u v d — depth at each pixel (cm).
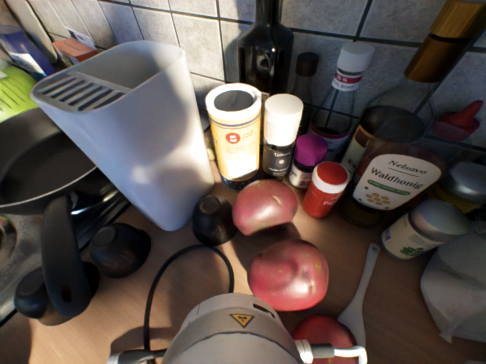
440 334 20.8
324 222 30.4
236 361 7.5
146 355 21.2
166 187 23.4
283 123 24.0
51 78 17.6
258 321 10.2
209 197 27.6
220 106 24.2
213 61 38.0
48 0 51.7
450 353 21.5
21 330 24.7
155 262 28.2
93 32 50.8
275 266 20.9
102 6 43.2
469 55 21.4
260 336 9.2
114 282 27.0
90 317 24.9
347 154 29.2
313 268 20.5
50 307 22.6
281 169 30.8
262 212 25.1
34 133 40.3
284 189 26.4
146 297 25.7
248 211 25.4
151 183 21.4
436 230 20.4
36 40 63.8
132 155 18.0
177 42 39.4
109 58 20.8
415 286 24.9
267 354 8.1
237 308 11.1
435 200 22.1
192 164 26.3
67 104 15.1
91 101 15.4
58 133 42.3
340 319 22.6
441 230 20.2
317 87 31.2
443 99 24.7
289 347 9.6
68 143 40.5
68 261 20.9
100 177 30.8
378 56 24.9
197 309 14.7
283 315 23.8
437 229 20.3
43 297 22.1
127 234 26.1
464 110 22.2
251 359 7.6
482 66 21.5
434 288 22.2
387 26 22.8
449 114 23.9
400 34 22.7
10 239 30.9
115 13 42.6
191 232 30.6
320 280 20.4
